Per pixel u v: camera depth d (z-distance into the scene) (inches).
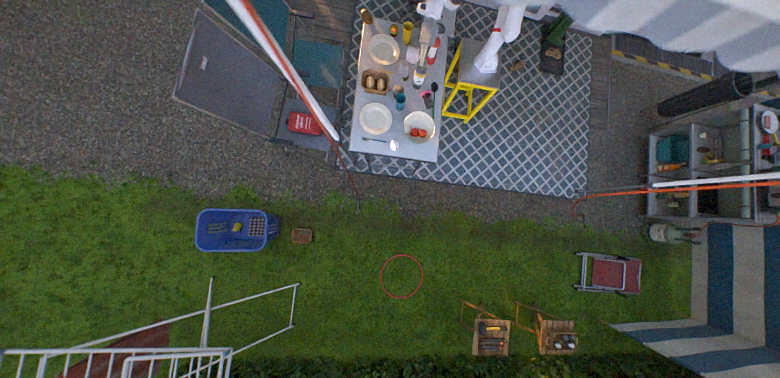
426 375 67.71
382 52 50.56
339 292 72.53
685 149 90.38
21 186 59.62
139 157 64.74
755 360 65.37
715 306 84.84
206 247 58.41
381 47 50.58
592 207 91.98
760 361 65.01
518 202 85.99
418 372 68.43
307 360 68.22
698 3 12.43
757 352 69.87
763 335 73.84
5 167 58.99
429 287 77.94
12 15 61.27
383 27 51.09
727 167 77.37
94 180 62.54
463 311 79.67
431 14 33.57
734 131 79.48
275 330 68.60
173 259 64.86
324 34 76.22
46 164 60.82
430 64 52.25
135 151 64.64
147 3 67.24
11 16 61.22
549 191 88.58
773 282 73.02
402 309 75.86
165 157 65.90
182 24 68.62
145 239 63.91
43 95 61.53
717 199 80.17
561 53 93.06
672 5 12.66
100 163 63.00
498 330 63.95
